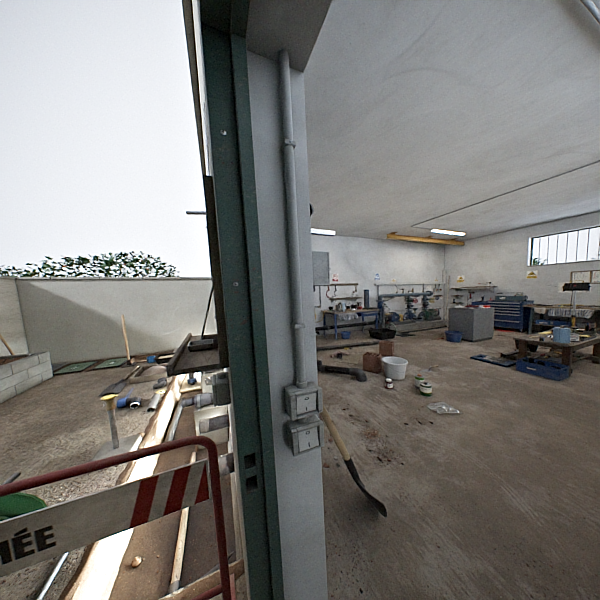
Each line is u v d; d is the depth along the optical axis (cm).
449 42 112.9
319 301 495.4
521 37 111.6
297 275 43.0
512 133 182.3
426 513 99.0
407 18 102.4
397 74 129.0
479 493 107.7
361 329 549.3
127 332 373.0
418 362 299.0
